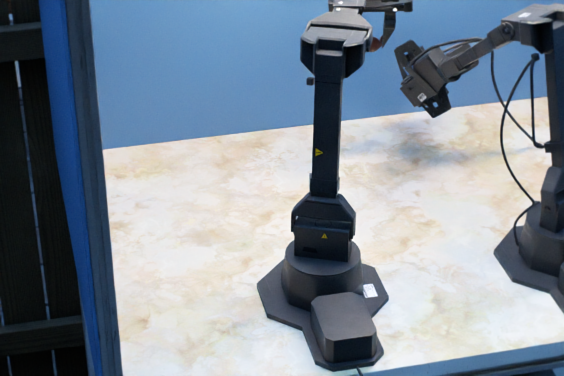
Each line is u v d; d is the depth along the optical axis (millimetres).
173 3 2445
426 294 2168
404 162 2529
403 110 2690
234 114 2601
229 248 2283
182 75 2529
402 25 2585
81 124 1663
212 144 2590
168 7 2447
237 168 2512
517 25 2060
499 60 2681
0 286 2958
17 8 2619
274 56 2554
